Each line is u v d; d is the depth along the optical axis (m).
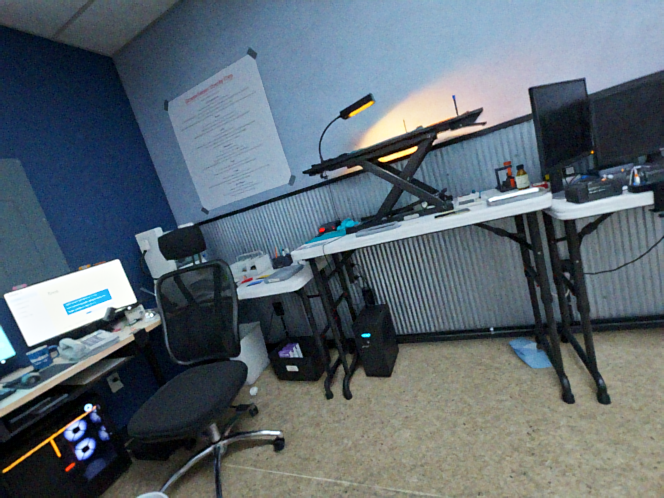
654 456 1.043
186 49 2.226
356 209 2.054
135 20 2.185
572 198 1.134
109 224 2.216
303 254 1.579
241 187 2.367
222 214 2.516
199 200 2.566
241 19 2.016
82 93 2.231
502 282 1.837
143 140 2.605
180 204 2.657
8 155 1.785
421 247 1.961
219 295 1.720
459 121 1.319
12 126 1.829
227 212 2.491
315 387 1.994
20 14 1.855
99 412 1.685
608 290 1.654
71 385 1.498
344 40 1.819
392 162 1.874
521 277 1.795
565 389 1.326
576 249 1.230
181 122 2.409
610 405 1.268
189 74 2.274
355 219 2.077
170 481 1.426
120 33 2.266
